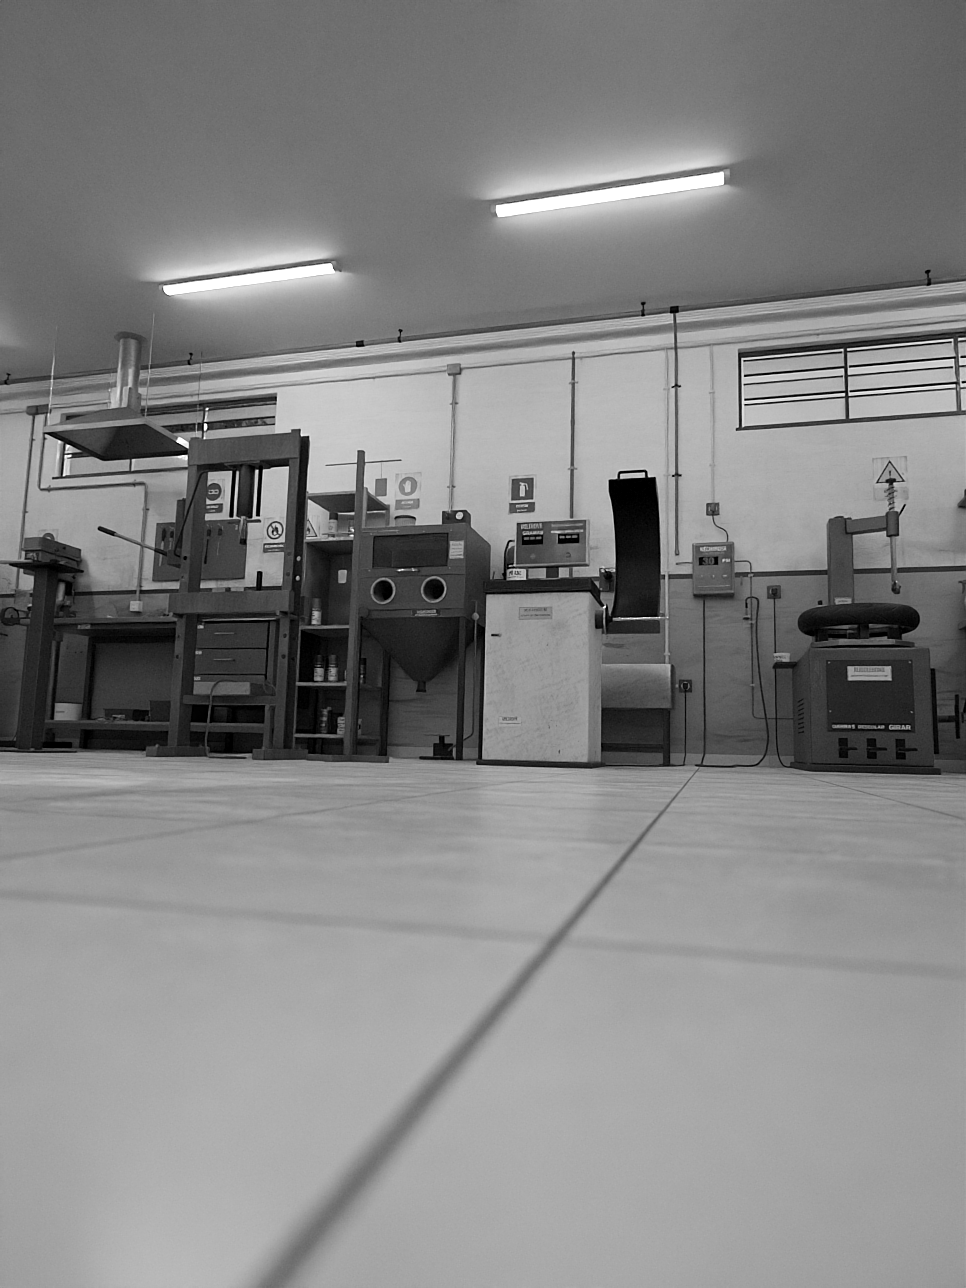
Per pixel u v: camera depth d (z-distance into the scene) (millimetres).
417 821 918
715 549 5257
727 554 5234
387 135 3972
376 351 6081
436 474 5907
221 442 4151
